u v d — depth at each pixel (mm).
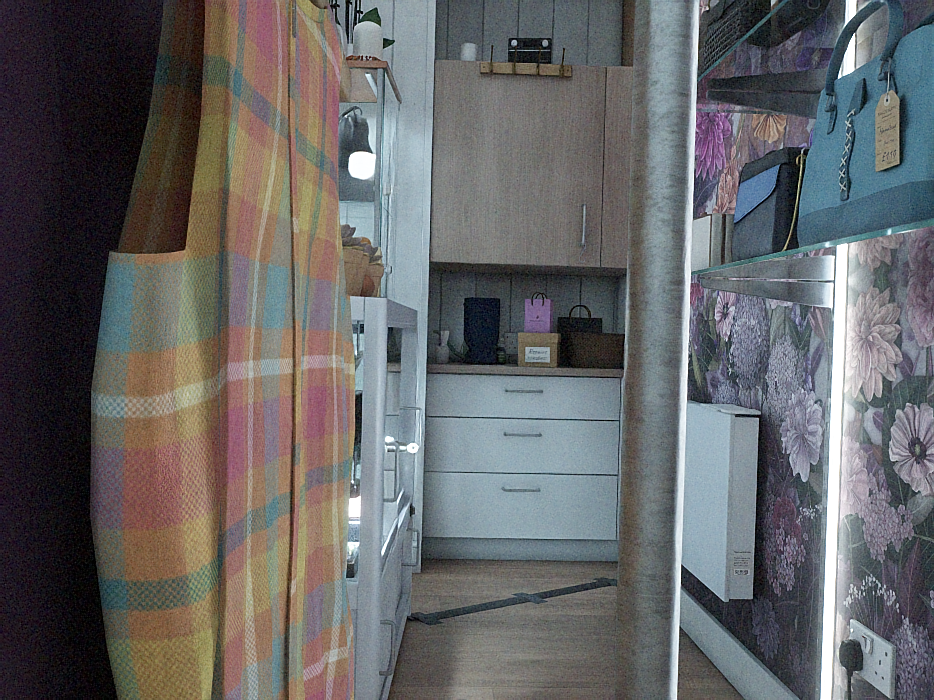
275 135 480
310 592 596
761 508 2136
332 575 627
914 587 1476
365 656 1734
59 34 377
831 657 1751
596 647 2513
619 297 3712
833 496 1743
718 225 1676
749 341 2241
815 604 1837
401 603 2603
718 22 1624
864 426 1654
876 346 1619
